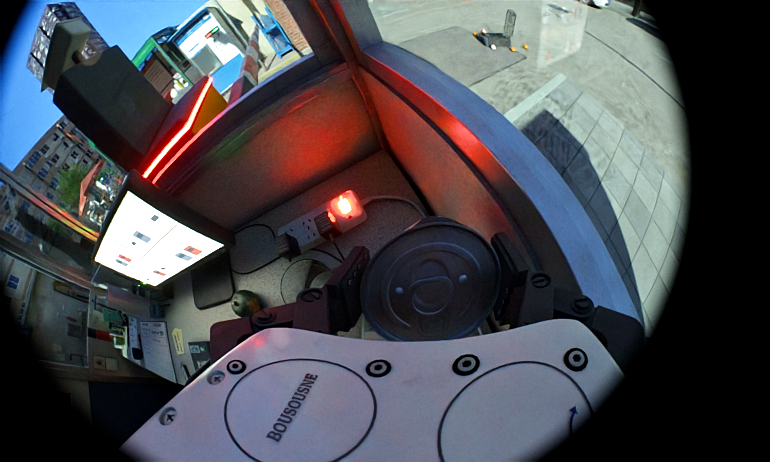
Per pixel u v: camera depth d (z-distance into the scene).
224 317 0.388
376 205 0.415
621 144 0.431
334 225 0.351
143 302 0.483
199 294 0.440
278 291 0.388
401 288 0.084
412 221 0.368
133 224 0.236
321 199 0.475
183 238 0.311
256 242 0.480
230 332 0.058
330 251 0.400
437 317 0.073
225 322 0.064
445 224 0.080
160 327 0.417
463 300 0.070
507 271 0.056
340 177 0.487
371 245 0.375
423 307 0.077
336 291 0.077
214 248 0.364
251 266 0.447
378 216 0.401
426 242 0.084
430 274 0.080
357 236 0.396
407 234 0.088
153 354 0.348
